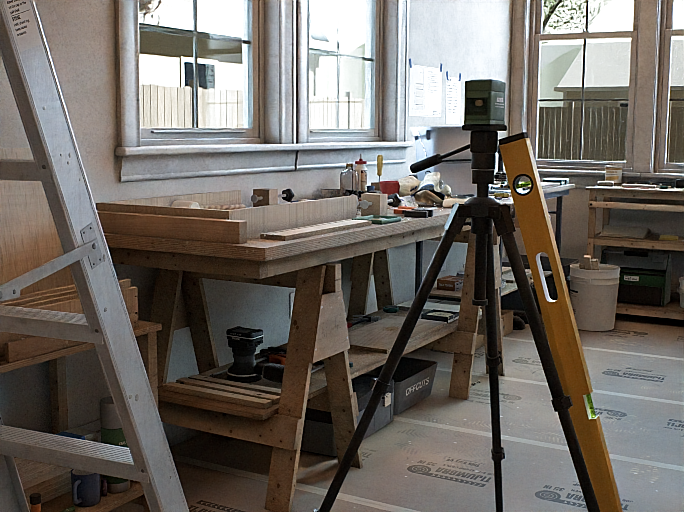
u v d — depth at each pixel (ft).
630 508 9.526
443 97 17.691
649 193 18.223
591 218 18.855
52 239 8.999
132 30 10.206
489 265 7.058
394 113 15.980
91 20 9.717
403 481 10.259
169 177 10.952
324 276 9.641
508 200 14.185
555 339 6.545
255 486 10.081
